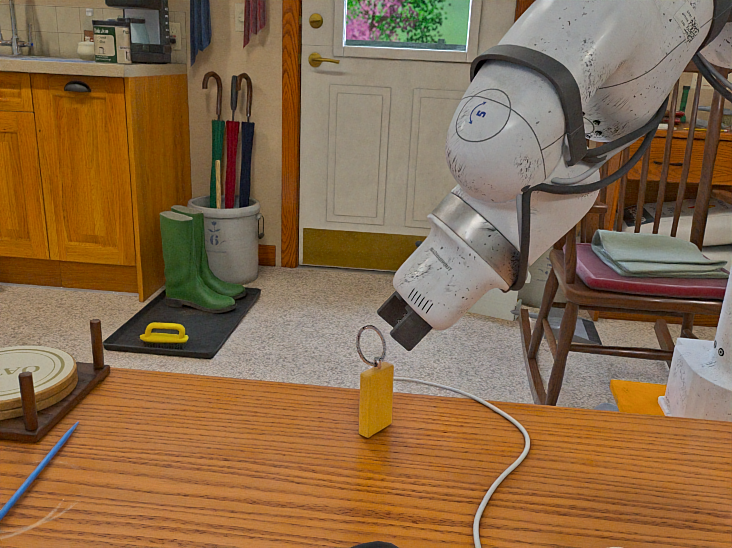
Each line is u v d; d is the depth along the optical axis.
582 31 0.397
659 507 0.427
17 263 2.766
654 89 0.442
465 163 0.411
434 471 0.453
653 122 0.466
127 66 2.400
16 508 0.398
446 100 2.907
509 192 0.416
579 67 0.394
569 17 0.403
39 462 0.443
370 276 3.142
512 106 0.399
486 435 0.500
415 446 0.482
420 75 2.894
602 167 2.059
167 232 2.543
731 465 0.477
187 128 3.034
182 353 2.222
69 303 2.644
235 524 0.394
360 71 2.913
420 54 2.856
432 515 0.410
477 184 0.416
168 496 0.415
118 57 2.460
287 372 2.161
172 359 2.213
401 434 0.496
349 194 3.078
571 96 0.391
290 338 2.419
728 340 0.659
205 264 2.721
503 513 0.415
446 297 0.444
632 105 0.444
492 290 2.685
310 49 2.905
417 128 2.959
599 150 0.426
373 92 2.930
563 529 0.403
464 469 0.457
